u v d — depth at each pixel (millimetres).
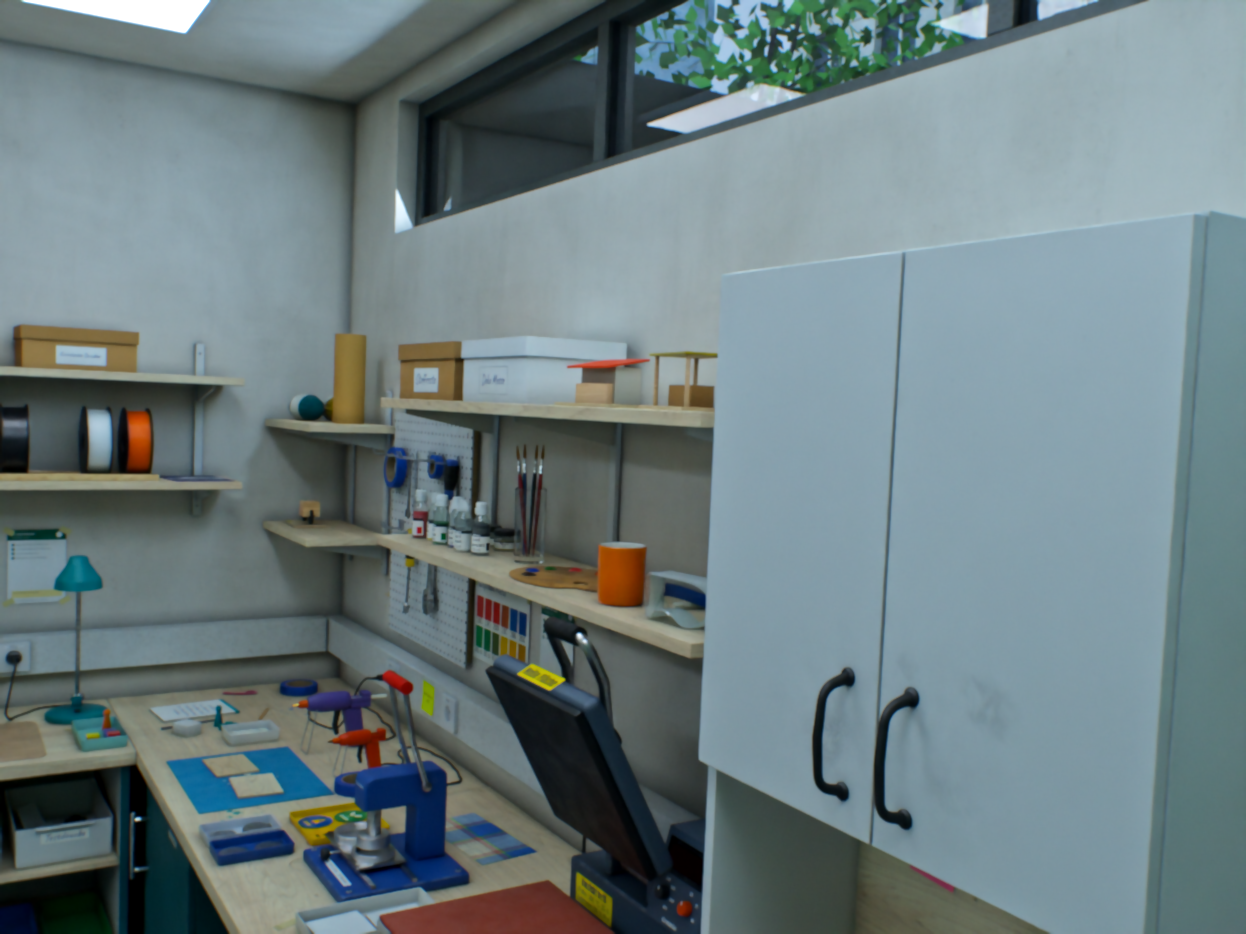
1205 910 984
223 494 3489
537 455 2315
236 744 2953
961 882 1107
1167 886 951
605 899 1884
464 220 2877
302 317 3576
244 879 2145
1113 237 968
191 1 2634
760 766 1373
